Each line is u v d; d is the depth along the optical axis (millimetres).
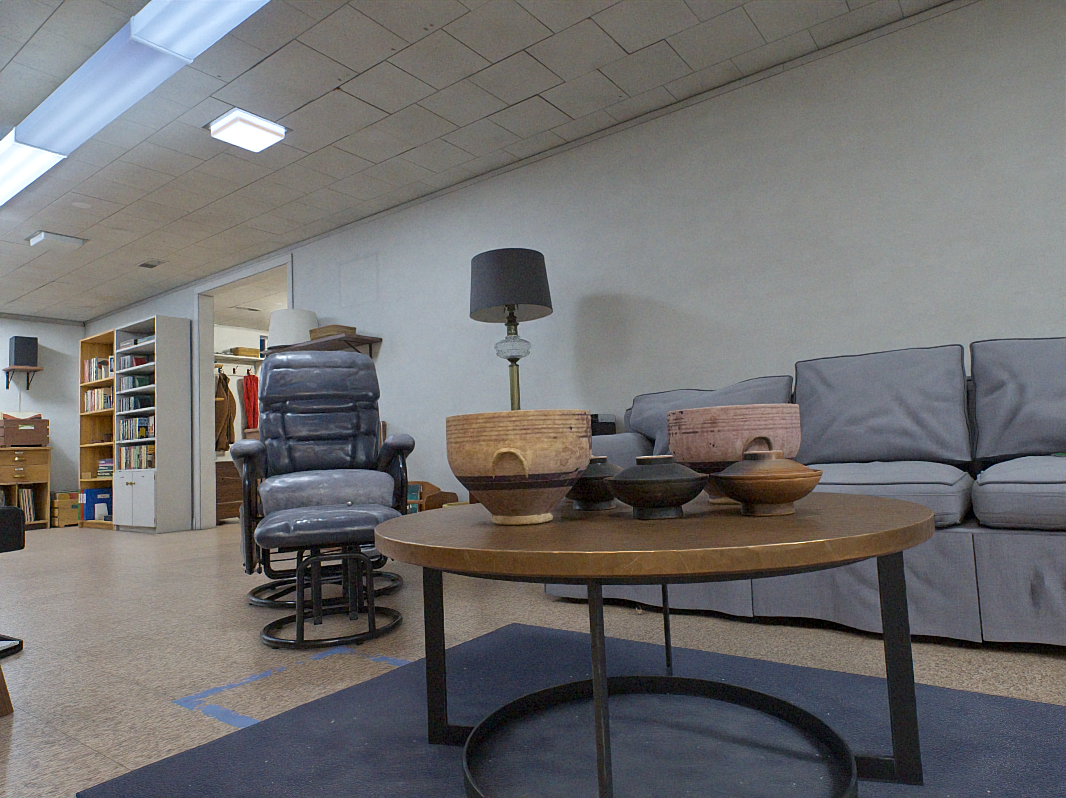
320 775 1161
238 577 3231
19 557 4391
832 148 2759
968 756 1119
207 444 5772
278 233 4731
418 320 4183
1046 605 1578
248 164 3610
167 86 2831
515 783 1101
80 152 3384
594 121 3314
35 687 1727
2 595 3051
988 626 1642
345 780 1139
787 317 2843
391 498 2552
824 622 1979
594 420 3143
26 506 6385
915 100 2585
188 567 3621
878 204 2649
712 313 3042
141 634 2221
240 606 2580
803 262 2812
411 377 4203
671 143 3193
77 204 4035
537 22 2520
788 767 1111
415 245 4223
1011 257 2386
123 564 3848
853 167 2709
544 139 3482
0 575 3653
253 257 5258
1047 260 2325
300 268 4949
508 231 3774
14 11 2327
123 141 3290
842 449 2225
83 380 6560
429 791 1088
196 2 2224
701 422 1164
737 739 1223
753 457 1026
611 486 1041
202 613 2490
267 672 1758
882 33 2657
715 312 3034
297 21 2451
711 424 1153
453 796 1069
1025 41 2384
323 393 3065
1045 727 1213
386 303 4367
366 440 3074
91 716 1505
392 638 2028
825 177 2772
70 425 7092
